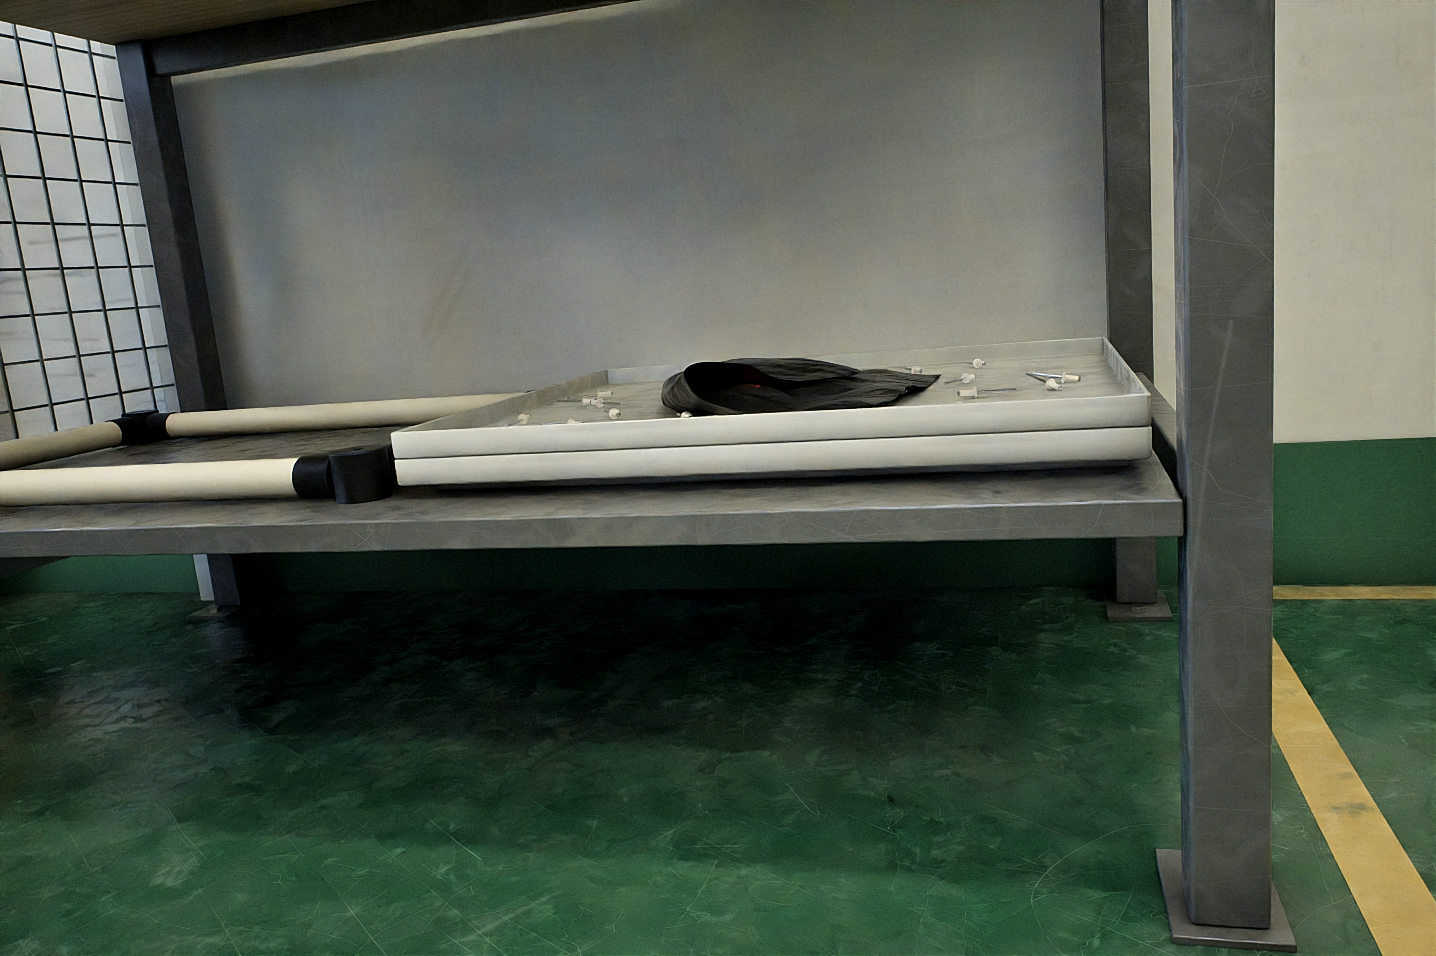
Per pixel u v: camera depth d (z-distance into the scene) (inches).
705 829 29.48
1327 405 43.52
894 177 46.11
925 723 34.91
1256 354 20.69
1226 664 21.97
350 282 53.81
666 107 48.03
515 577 54.51
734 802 30.83
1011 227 45.29
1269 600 21.53
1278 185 42.43
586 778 33.15
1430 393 42.49
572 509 25.75
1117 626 42.07
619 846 28.99
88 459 43.97
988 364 37.91
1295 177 42.22
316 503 29.53
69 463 43.21
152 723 40.88
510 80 49.63
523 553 54.13
